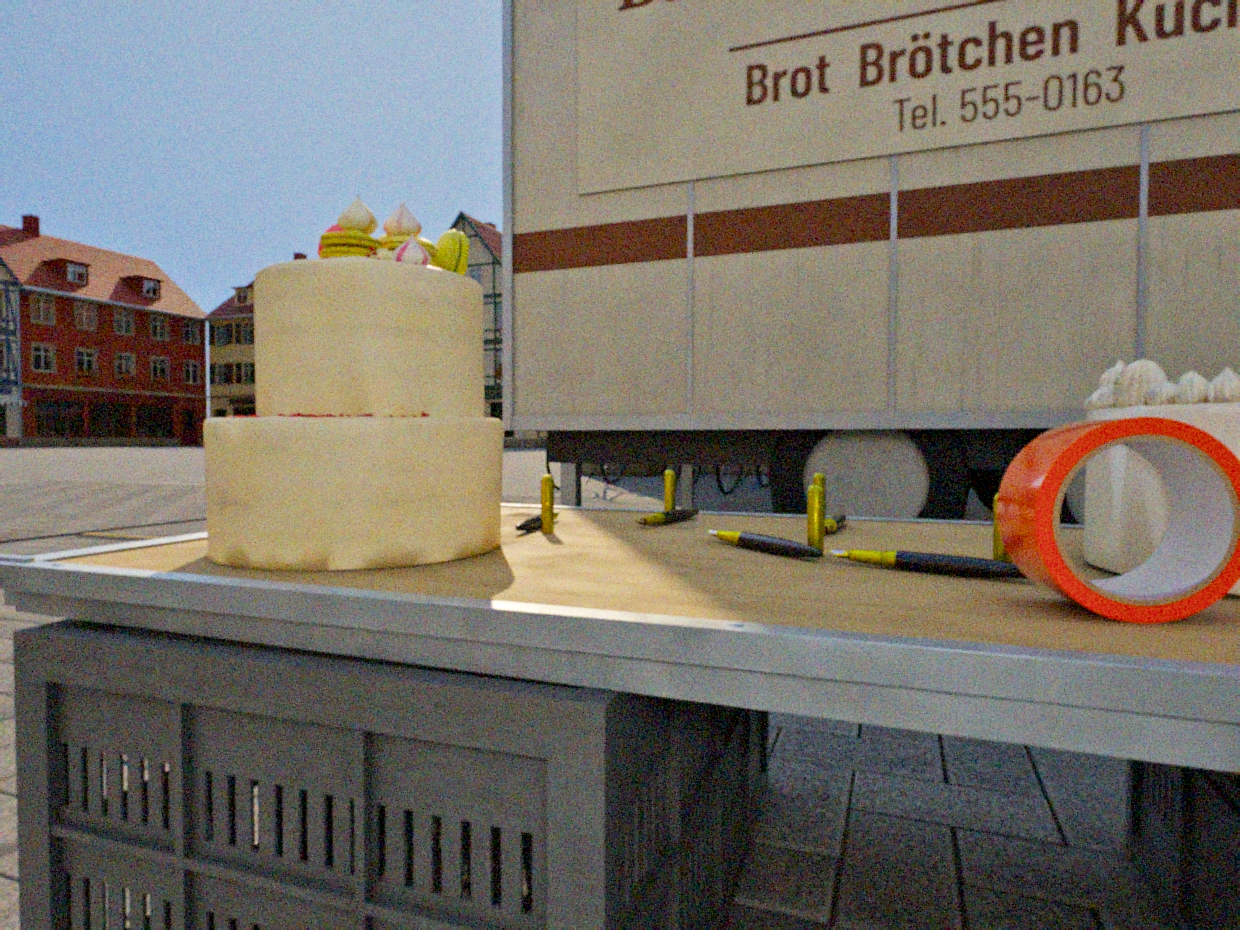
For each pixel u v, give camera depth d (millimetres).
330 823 738
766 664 327
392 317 516
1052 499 360
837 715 323
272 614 422
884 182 2201
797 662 323
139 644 441
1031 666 292
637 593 422
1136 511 458
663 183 2438
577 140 2552
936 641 313
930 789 902
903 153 2180
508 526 747
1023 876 722
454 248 589
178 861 431
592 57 2512
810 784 914
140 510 4452
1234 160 1895
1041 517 361
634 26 2456
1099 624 354
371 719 383
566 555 560
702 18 2373
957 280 2137
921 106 2149
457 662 392
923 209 2161
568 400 2591
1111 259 2000
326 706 392
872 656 312
